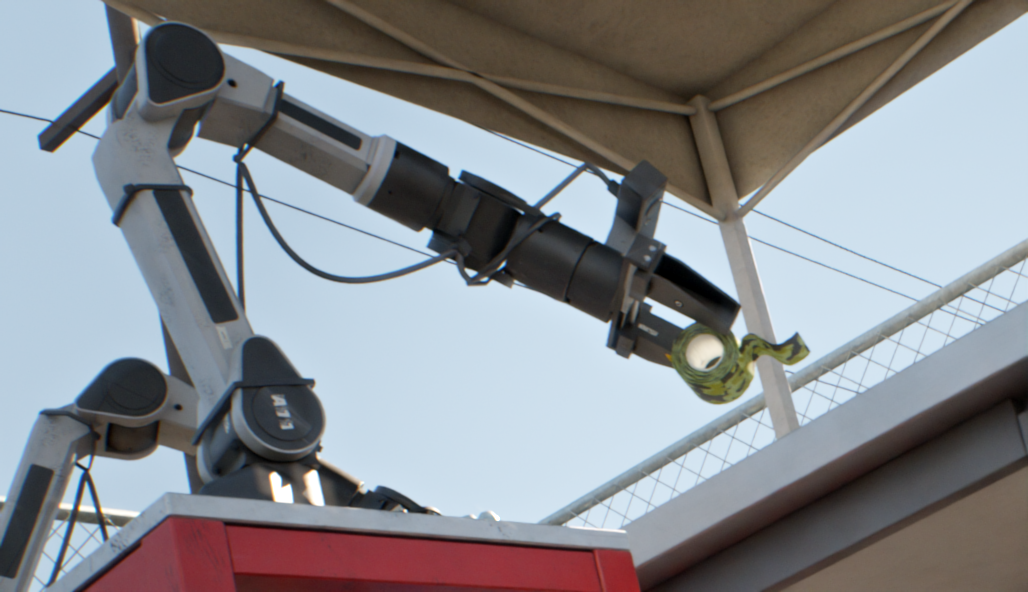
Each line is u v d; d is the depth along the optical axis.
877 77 3.583
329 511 1.246
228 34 2.878
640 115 3.719
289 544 1.216
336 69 3.092
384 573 1.262
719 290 1.583
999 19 3.478
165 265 1.415
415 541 1.291
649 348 1.658
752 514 1.479
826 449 1.425
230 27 2.941
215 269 1.427
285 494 1.373
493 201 1.586
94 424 1.793
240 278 1.584
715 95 3.856
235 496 1.360
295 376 1.409
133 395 1.795
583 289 1.595
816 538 1.482
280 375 1.402
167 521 1.161
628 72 3.731
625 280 1.578
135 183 1.418
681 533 1.501
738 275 3.726
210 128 1.512
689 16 3.674
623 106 3.685
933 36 3.524
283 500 1.368
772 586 1.506
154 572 1.168
